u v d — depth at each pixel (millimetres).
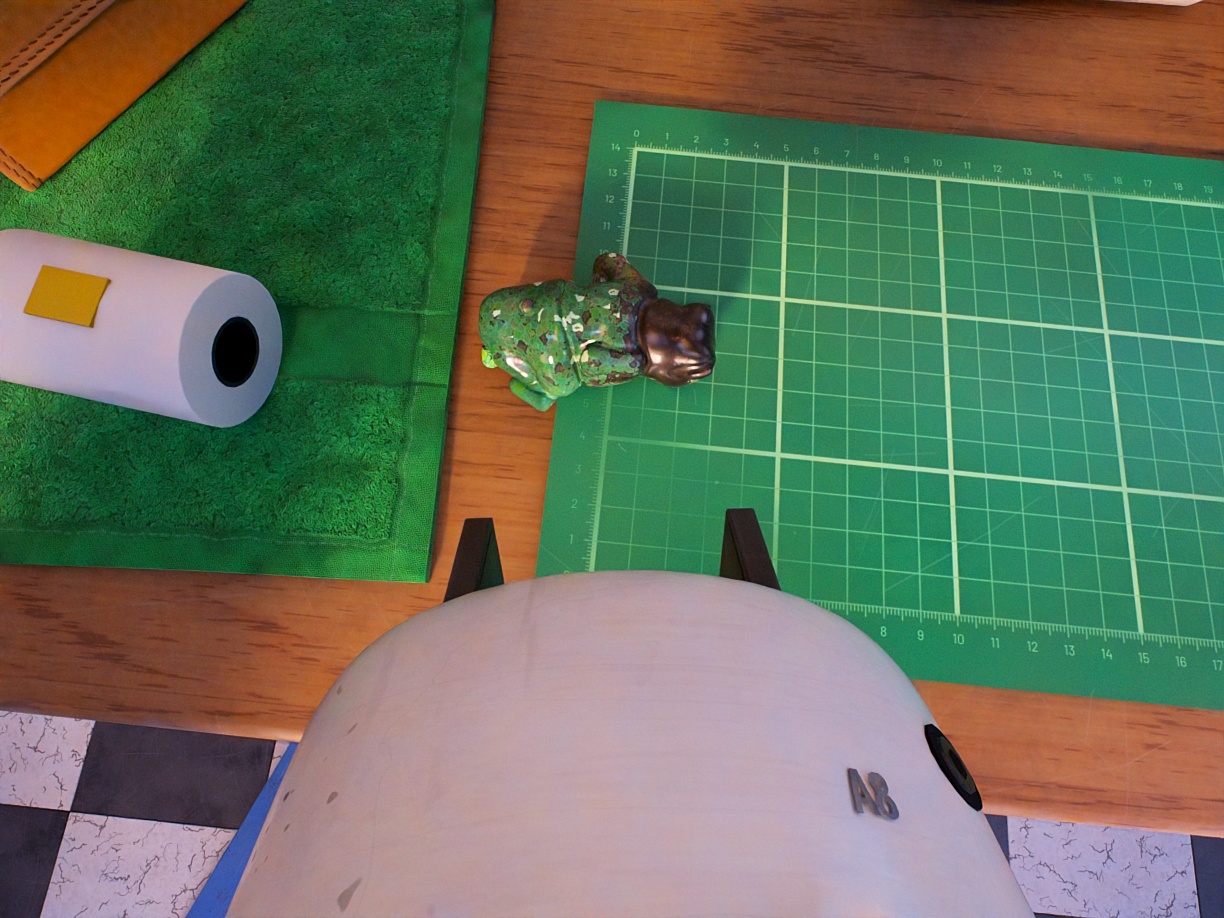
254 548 166
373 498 170
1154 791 159
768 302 189
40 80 175
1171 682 163
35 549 165
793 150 203
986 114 212
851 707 55
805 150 203
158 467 171
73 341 140
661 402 180
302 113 202
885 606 166
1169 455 179
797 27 220
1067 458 178
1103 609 167
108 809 811
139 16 186
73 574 167
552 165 203
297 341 181
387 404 177
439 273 188
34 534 166
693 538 170
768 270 191
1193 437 180
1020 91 214
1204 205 201
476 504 174
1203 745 162
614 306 159
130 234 189
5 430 173
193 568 164
